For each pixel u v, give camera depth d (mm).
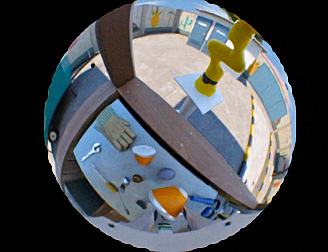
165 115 415
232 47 1751
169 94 1671
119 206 227
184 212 93
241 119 1973
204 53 2996
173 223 237
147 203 262
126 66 340
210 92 522
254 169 2003
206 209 323
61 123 827
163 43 2665
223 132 1655
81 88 1296
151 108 413
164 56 2179
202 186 350
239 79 3078
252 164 2049
